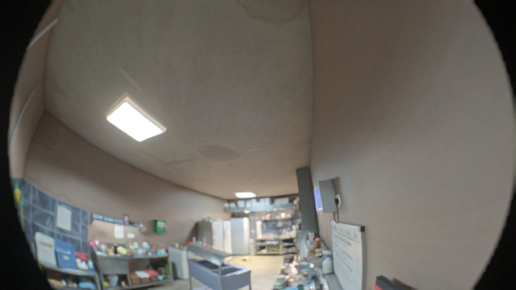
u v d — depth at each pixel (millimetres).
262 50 831
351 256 518
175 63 823
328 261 944
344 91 527
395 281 159
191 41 706
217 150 2074
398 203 245
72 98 641
